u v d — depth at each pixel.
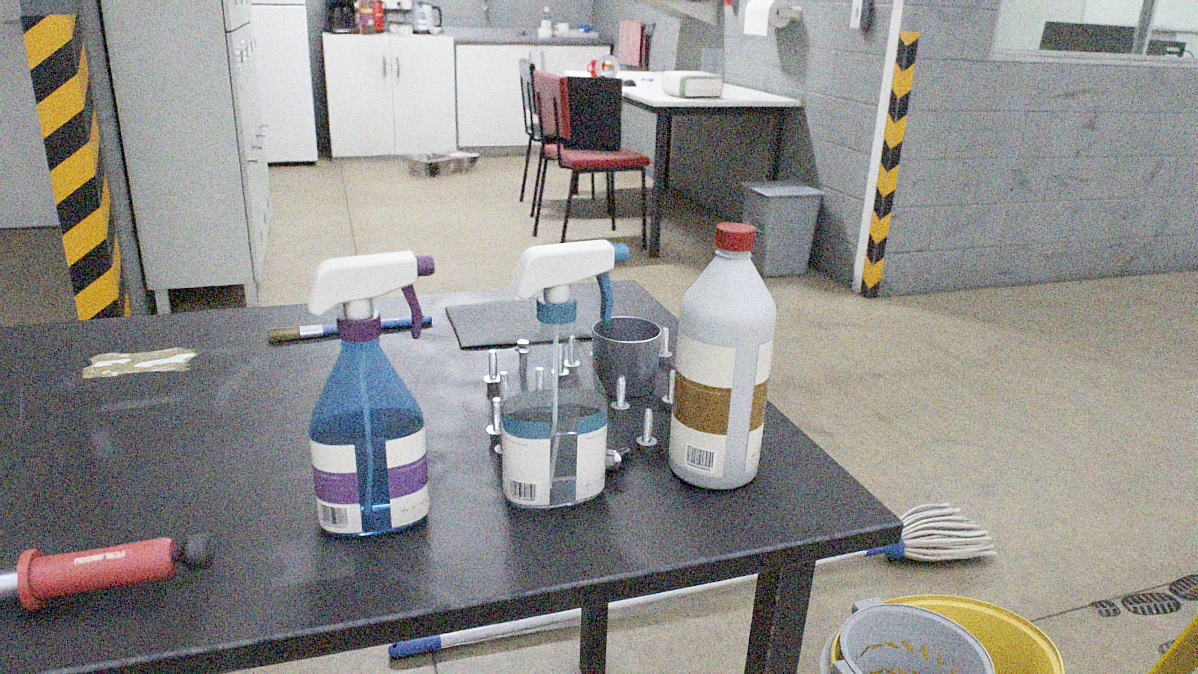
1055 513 2.086
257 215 3.305
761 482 0.789
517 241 4.235
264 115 5.632
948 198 3.532
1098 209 3.828
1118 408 2.661
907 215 3.498
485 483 0.773
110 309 2.655
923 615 1.303
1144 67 3.607
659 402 0.939
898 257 3.564
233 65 2.868
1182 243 4.094
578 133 4.052
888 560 1.892
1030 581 1.831
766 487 0.782
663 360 1.037
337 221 4.492
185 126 2.889
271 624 0.590
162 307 3.098
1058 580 1.836
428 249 4.056
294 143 5.759
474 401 0.927
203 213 3.013
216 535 0.683
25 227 4.218
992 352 3.070
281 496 0.740
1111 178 3.783
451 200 5.021
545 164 4.204
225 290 3.424
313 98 6.297
